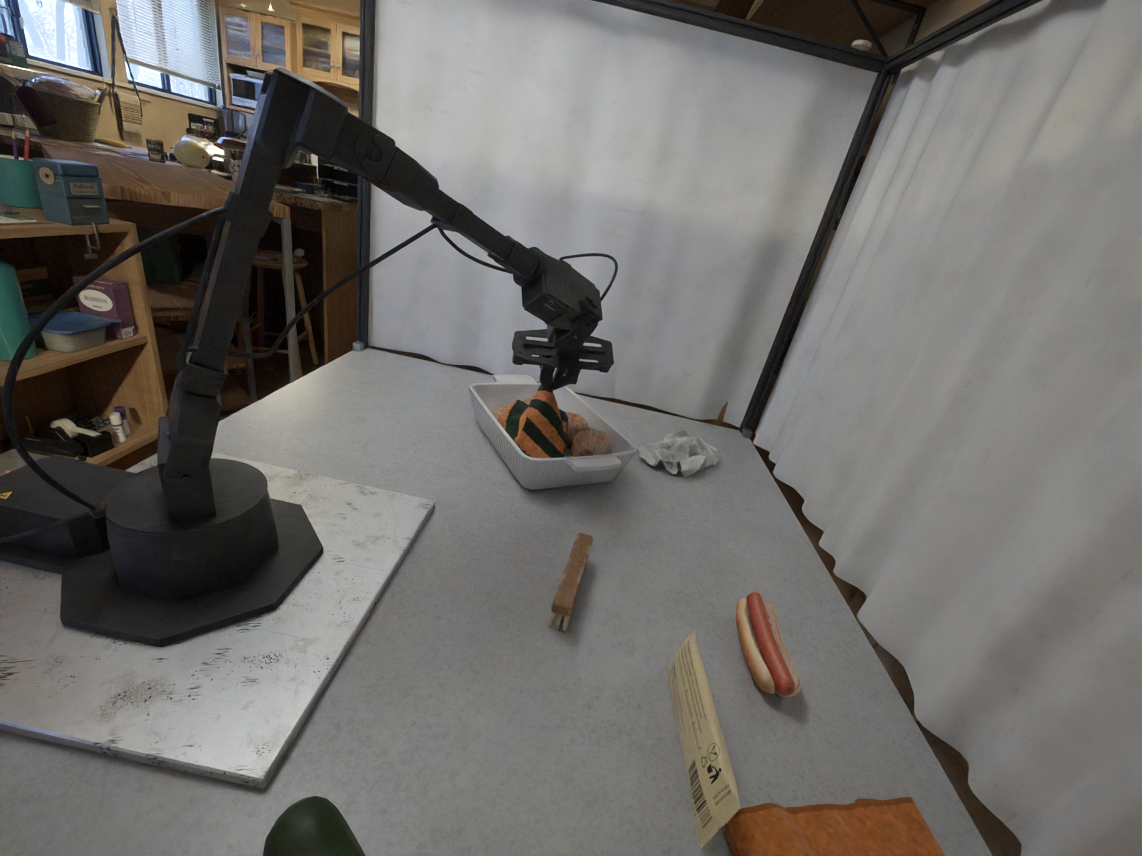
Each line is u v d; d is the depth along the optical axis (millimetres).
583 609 547
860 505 711
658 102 905
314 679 397
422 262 1082
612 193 978
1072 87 487
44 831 285
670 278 1052
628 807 371
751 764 423
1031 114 546
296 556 499
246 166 347
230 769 327
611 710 442
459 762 375
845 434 784
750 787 405
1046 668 416
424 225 1046
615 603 565
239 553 441
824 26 1126
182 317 1872
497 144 964
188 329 364
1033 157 518
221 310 378
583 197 995
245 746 342
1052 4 540
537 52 889
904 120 808
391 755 369
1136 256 397
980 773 439
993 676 446
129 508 410
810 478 902
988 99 628
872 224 834
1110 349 409
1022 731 413
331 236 2552
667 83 891
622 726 430
